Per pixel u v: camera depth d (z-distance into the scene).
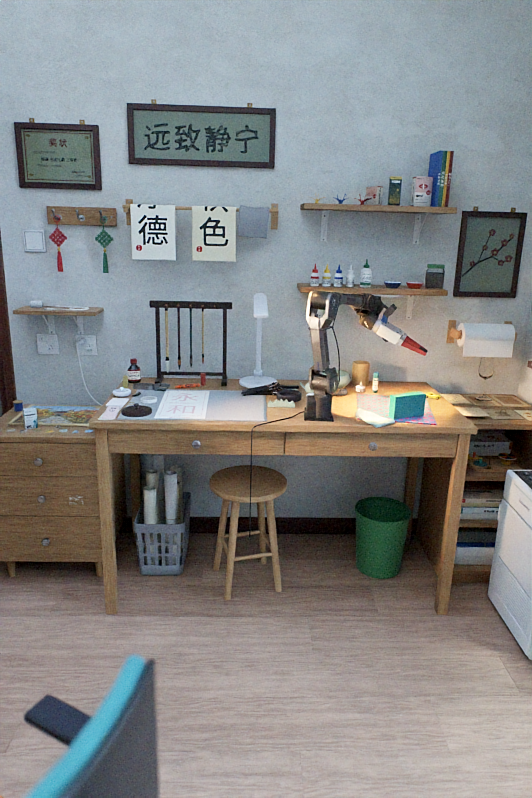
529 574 1.947
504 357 2.433
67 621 2.108
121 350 2.489
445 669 1.930
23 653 1.949
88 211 2.314
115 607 2.143
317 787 1.512
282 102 2.243
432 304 2.482
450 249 2.421
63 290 2.411
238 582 2.366
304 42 2.189
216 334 2.485
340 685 1.850
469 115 2.280
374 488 2.712
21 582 2.325
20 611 2.154
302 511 2.732
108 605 2.139
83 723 0.924
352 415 2.070
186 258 2.393
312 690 1.827
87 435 2.173
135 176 2.299
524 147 2.320
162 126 2.245
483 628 2.134
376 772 1.558
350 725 1.703
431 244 2.412
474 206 2.373
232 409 2.091
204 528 2.725
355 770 1.562
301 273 2.426
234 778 1.530
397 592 2.331
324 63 2.211
